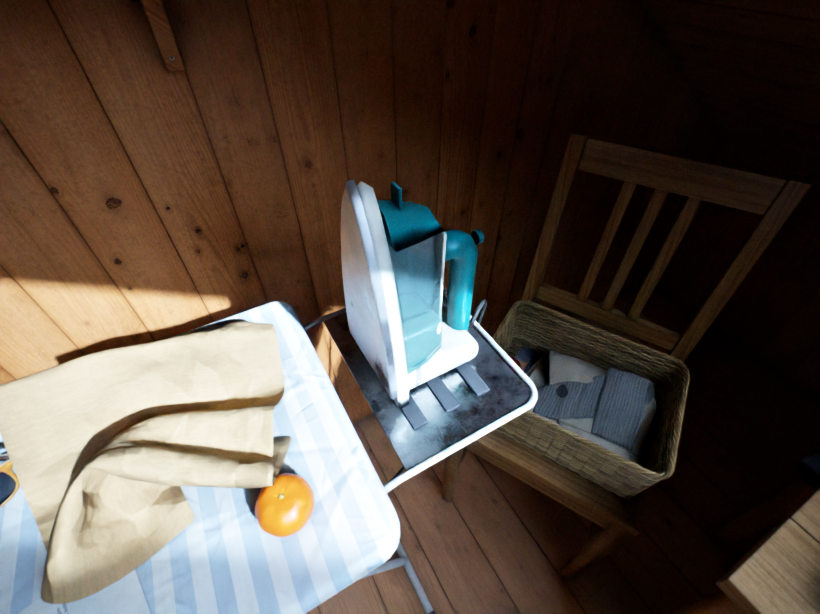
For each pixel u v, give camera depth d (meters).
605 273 1.674
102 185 0.605
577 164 0.820
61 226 0.612
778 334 1.505
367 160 0.800
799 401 1.462
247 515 0.382
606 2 0.849
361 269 0.368
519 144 0.978
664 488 1.246
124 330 0.767
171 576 0.347
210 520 0.379
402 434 0.458
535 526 1.171
